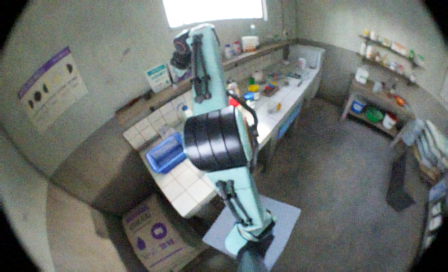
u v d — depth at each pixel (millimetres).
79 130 479
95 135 571
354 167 1216
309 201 1117
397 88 949
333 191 1108
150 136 871
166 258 532
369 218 692
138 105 607
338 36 1358
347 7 877
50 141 325
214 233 488
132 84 646
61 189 391
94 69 439
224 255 869
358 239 590
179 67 329
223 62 877
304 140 1707
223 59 942
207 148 119
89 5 218
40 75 183
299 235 886
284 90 1146
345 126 1726
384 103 1033
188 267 717
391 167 952
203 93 150
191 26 752
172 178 667
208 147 118
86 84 436
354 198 950
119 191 807
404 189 464
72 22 204
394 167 896
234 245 317
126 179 834
